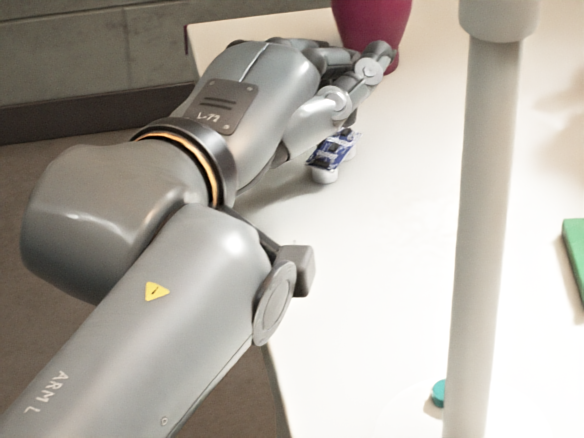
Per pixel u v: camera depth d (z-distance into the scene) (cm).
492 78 56.8
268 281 67.7
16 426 59.4
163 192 69.6
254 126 79.4
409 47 103.1
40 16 220.9
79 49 226.0
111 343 62.8
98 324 63.8
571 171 91.7
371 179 91.5
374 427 75.4
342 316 81.9
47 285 207.5
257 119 79.6
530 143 94.1
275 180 91.6
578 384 77.4
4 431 59.3
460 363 67.0
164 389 62.9
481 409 69.0
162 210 68.9
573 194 89.9
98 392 61.0
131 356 62.5
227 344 66.2
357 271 84.8
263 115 79.9
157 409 62.5
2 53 223.7
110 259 68.6
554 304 82.3
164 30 226.8
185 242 67.2
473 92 57.8
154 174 71.0
